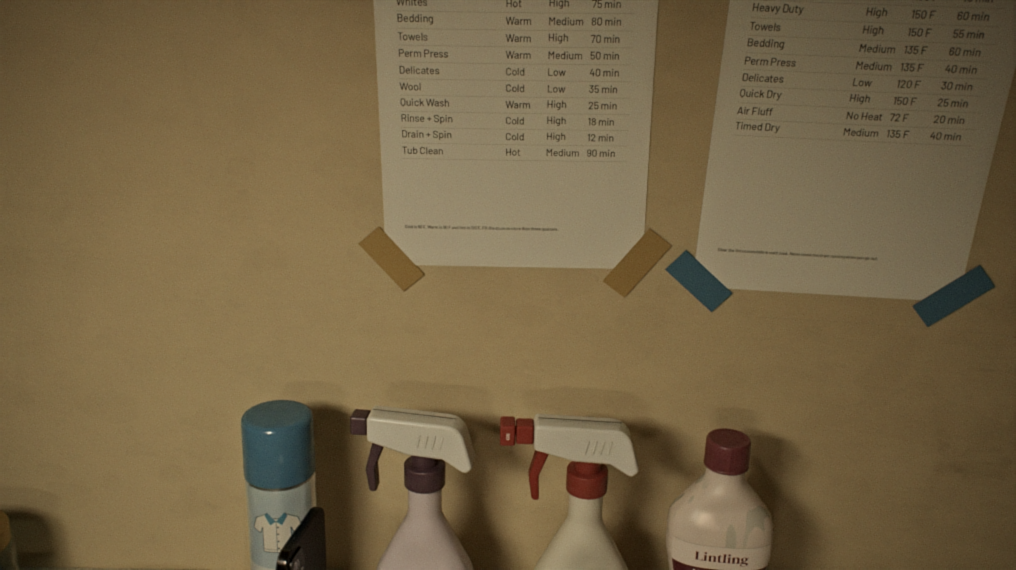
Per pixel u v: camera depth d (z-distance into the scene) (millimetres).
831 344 891
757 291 876
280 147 843
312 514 795
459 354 905
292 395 925
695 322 888
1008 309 875
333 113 832
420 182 849
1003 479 933
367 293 887
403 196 853
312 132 838
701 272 869
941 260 860
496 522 966
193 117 837
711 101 820
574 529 835
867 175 836
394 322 896
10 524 980
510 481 950
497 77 816
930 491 940
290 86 825
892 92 812
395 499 961
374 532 974
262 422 815
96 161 853
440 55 811
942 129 821
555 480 948
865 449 927
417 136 835
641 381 910
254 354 911
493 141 834
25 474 961
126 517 975
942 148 827
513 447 937
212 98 831
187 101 833
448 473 949
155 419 937
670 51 807
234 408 931
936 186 838
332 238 870
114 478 960
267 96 829
